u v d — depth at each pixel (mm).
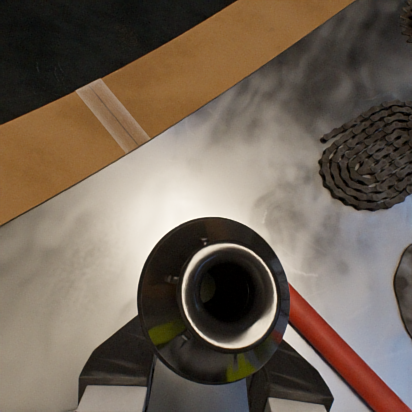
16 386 194
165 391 195
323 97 293
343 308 220
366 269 231
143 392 98
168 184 250
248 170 259
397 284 226
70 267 220
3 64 1344
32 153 385
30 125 400
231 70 456
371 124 280
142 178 251
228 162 261
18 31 1414
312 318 195
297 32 489
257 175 258
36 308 210
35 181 371
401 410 182
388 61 311
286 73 302
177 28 1492
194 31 480
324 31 323
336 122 282
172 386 196
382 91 297
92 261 223
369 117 279
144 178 251
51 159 384
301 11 505
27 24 1433
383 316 220
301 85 297
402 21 330
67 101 418
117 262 223
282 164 263
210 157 262
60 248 225
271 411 98
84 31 1445
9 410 190
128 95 429
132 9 1516
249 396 126
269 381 104
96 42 1427
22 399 192
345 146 266
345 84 299
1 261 220
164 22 1501
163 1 1548
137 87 435
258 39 481
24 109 1269
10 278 216
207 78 449
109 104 421
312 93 294
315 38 320
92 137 399
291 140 273
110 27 1466
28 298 212
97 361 103
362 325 217
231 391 197
